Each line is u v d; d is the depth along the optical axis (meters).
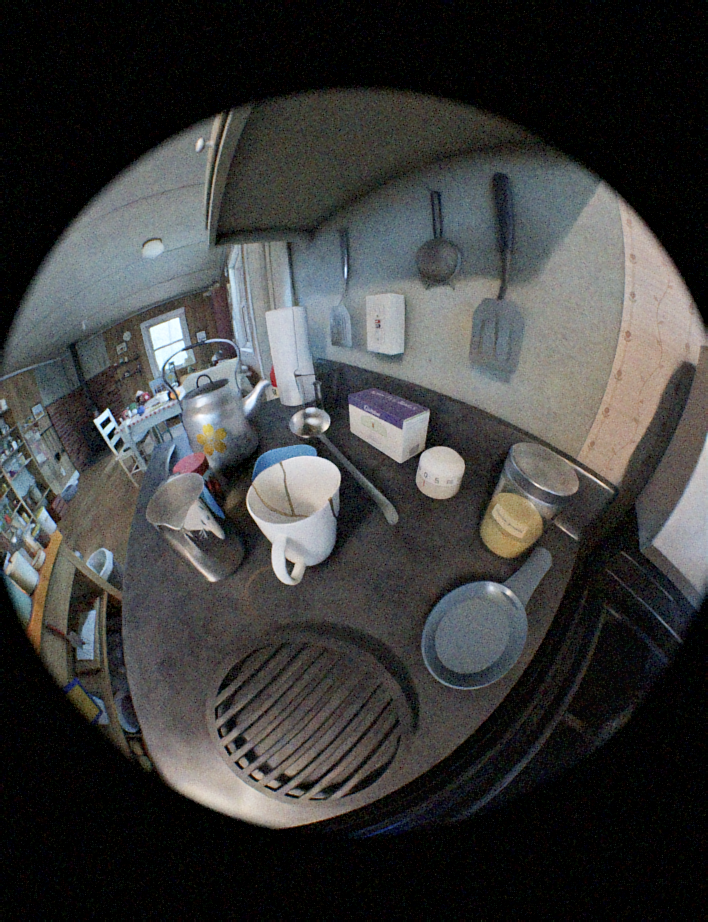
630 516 0.111
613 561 0.108
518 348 0.200
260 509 0.202
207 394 0.295
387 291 0.358
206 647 0.138
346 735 0.079
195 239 1.063
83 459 2.086
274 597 0.196
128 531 1.181
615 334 0.098
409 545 0.246
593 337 0.126
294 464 0.226
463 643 0.143
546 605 0.151
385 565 0.227
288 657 0.134
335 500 0.188
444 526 0.263
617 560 0.103
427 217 0.200
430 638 0.149
